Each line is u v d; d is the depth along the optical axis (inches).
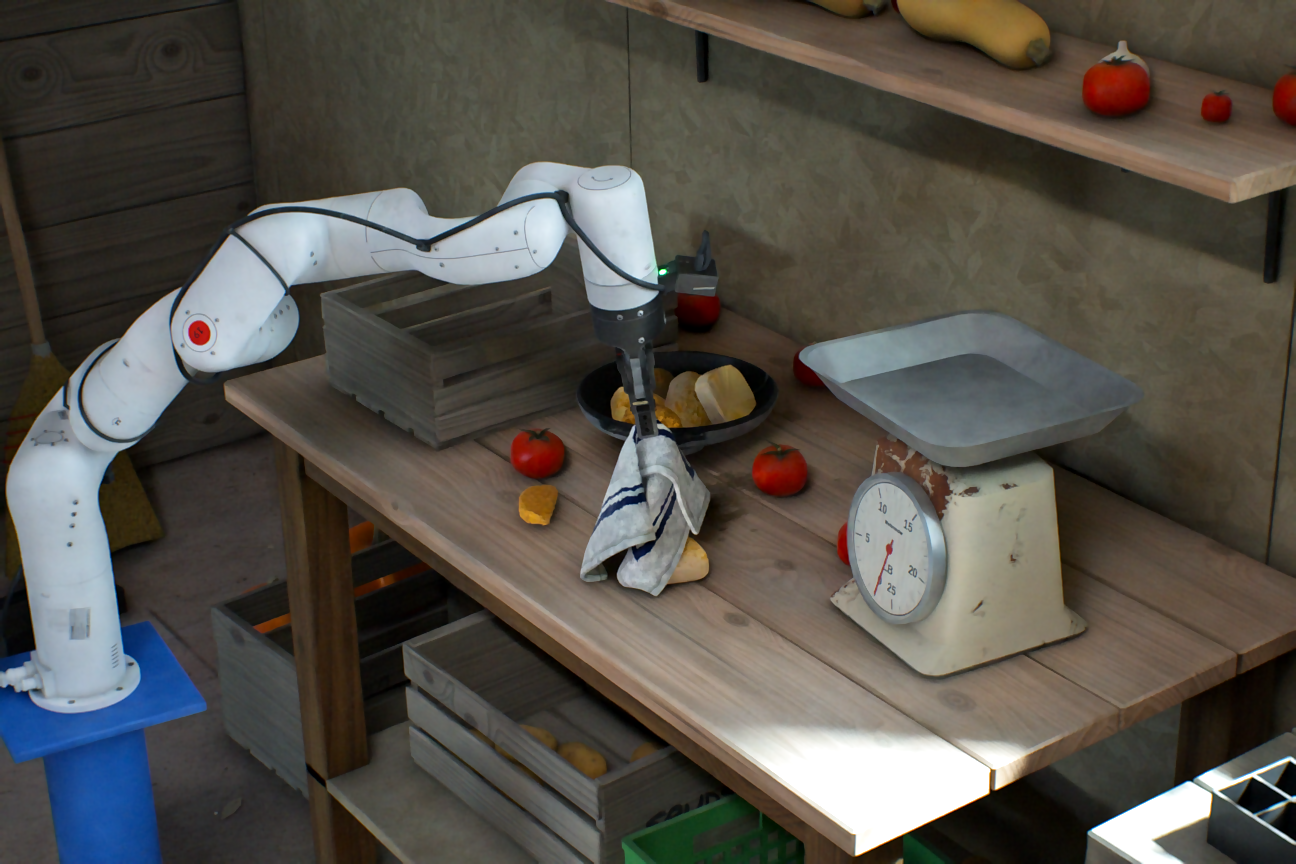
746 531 99.22
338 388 114.36
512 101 138.54
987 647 87.94
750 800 86.96
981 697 86.02
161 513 170.26
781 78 115.42
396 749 125.67
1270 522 95.44
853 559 91.02
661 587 93.68
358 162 158.44
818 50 95.86
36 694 98.42
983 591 87.08
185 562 162.82
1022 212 103.04
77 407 93.14
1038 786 113.11
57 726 96.69
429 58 145.88
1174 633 90.18
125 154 167.00
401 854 116.82
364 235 88.13
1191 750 95.96
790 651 89.45
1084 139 84.04
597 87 130.10
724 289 124.72
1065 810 111.82
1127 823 71.41
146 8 164.16
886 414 83.76
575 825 110.71
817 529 99.21
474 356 106.77
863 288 114.33
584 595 94.04
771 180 118.43
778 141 117.03
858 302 114.97
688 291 88.12
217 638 138.00
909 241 110.31
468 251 85.31
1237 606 92.16
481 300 119.46
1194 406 97.23
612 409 106.83
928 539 85.91
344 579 119.07
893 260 111.73
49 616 96.43
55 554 95.04
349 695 121.89
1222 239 93.40
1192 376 96.86
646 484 94.84
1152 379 98.92
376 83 153.00
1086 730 84.24
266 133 170.13
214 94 169.69
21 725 96.82
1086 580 94.40
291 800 134.34
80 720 97.10
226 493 173.24
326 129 161.33
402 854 116.71
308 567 117.41
